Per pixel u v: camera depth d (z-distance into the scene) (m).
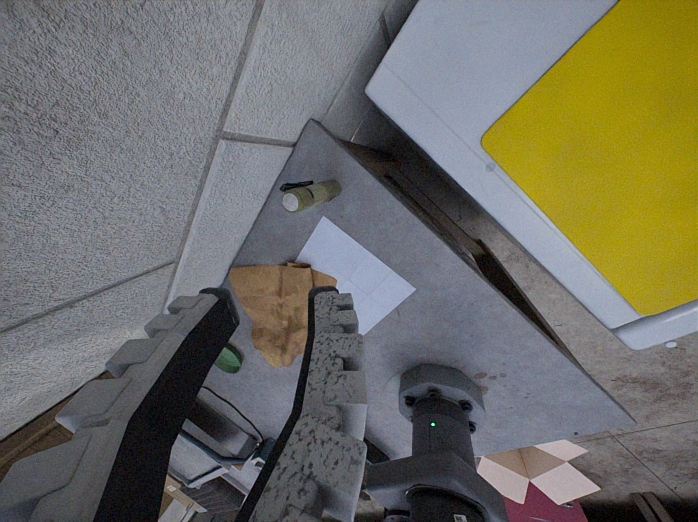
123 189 0.183
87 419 0.052
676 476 1.354
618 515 1.632
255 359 0.628
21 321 0.198
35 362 0.239
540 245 0.311
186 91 0.168
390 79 0.282
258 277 0.471
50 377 0.276
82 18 0.107
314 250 0.413
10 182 0.127
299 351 0.513
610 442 1.389
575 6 0.217
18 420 0.285
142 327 0.376
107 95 0.134
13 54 0.099
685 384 1.118
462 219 1.098
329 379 0.061
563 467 1.183
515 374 0.400
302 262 0.433
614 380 1.216
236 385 0.726
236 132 0.238
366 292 0.419
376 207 0.346
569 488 1.188
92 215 0.177
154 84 0.149
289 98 0.264
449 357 0.427
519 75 0.248
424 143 0.301
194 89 0.171
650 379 1.158
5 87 0.103
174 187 0.223
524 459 1.392
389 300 0.411
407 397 0.439
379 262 0.384
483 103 0.266
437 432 0.359
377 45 0.339
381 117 0.628
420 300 0.393
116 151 0.159
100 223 0.187
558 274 0.320
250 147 0.269
